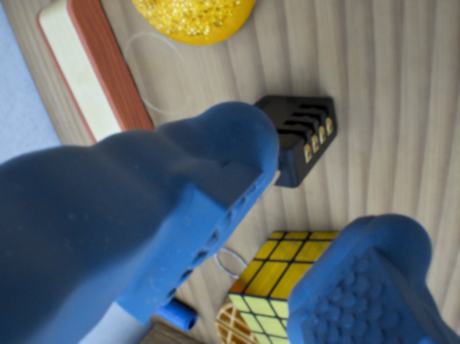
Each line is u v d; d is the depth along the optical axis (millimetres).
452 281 220
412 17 157
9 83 338
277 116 195
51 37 258
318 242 246
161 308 425
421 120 180
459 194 188
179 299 434
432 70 164
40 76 338
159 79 258
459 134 173
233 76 225
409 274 81
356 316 77
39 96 358
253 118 80
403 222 85
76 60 257
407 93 176
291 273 232
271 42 200
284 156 170
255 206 277
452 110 169
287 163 171
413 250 82
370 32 170
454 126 172
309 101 200
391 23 163
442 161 184
